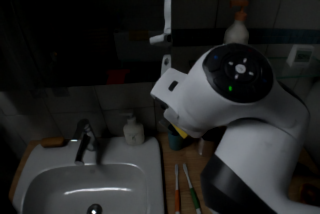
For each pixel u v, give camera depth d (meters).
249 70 0.175
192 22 0.531
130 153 0.685
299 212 0.148
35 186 0.576
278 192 0.166
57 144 0.664
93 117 0.697
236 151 0.196
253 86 0.167
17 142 0.725
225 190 0.173
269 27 0.576
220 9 0.520
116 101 0.666
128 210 0.636
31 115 0.647
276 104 0.182
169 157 0.702
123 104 0.679
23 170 0.588
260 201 0.161
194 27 0.541
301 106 0.211
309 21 0.581
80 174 0.663
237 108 0.170
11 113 0.626
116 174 0.686
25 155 0.661
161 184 0.595
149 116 0.737
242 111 0.175
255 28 0.580
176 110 0.294
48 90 0.594
